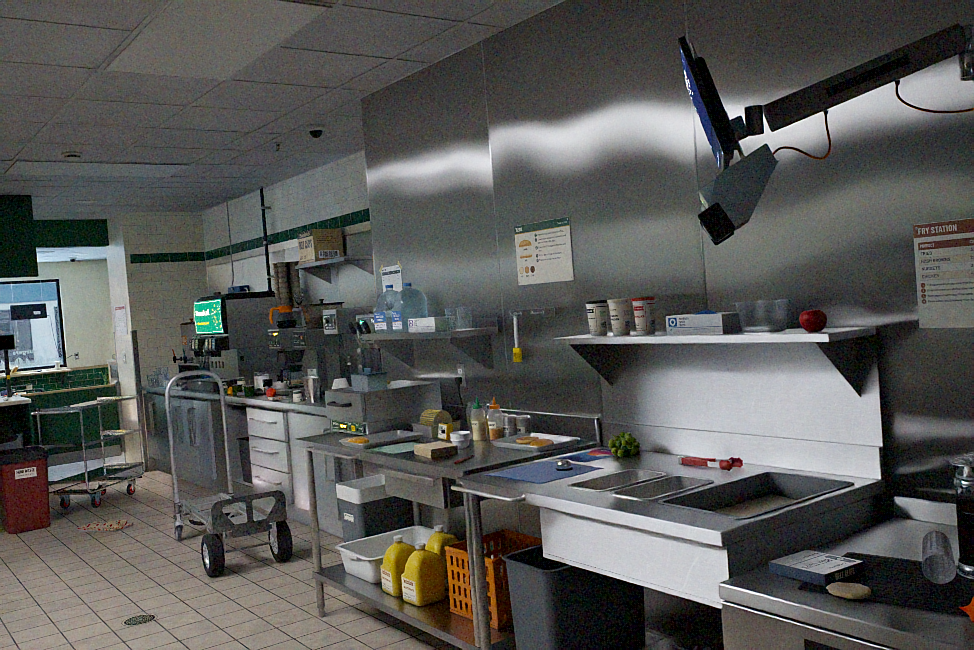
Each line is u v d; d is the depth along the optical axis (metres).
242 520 5.779
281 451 6.621
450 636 3.536
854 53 2.722
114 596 5.198
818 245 2.871
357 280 7.137
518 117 4.039
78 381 15.435
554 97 3.833
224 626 4.539
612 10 3.519
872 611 1.942
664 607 3.547
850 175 2.764
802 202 2.906
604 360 3.619
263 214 8.364
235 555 5.886
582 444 3.698
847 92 2.139
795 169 2.917
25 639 4.584
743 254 3.108
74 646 4.424
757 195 2.096
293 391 6.504
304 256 7.258
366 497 4.817
